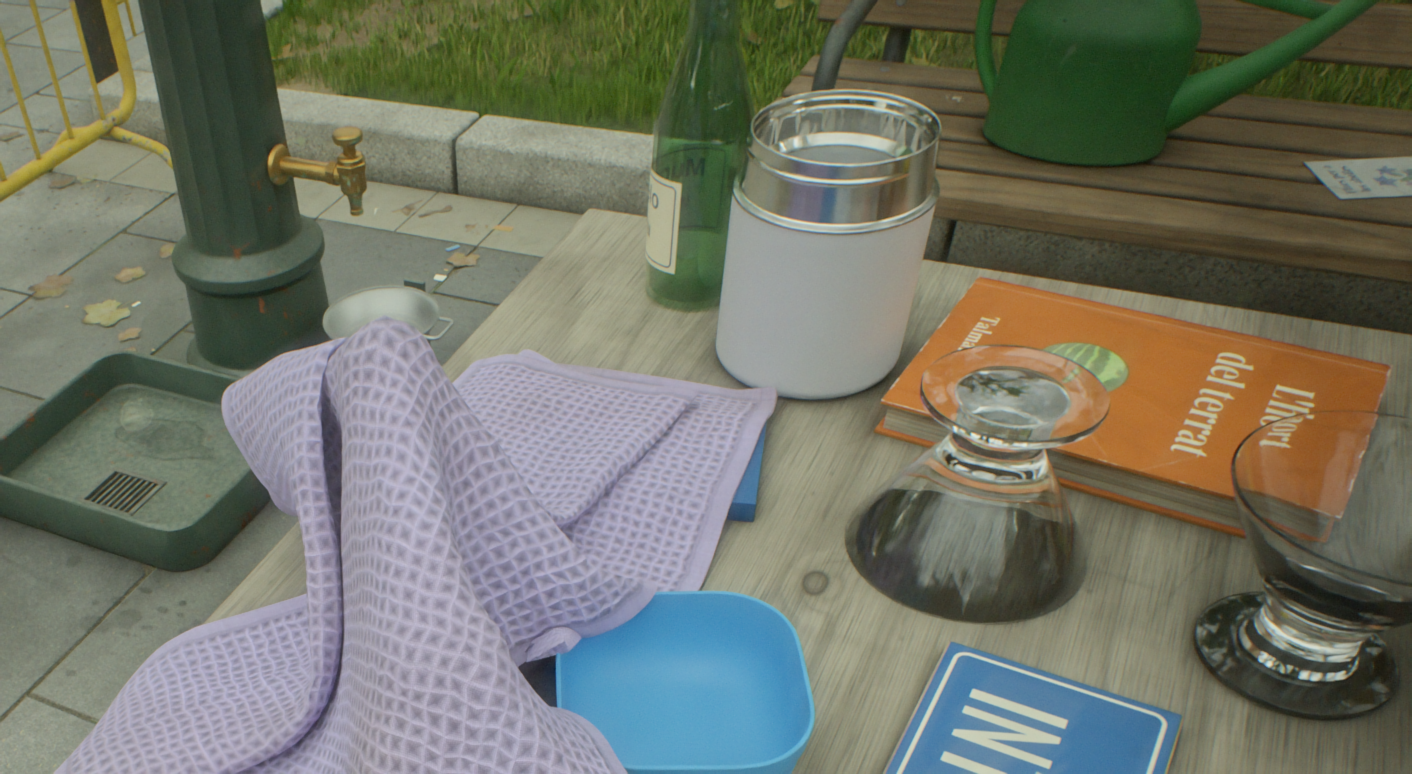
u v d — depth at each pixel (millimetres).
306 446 475
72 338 2333
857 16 1453
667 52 2703
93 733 539
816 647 538
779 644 494
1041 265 2123
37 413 2008
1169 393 609
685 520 592
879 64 1752
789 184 590
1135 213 1391
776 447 641
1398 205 1351
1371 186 1384
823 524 594
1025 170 1488
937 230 2169
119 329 2341
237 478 1821
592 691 519
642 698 518
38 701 1653
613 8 2934
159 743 510
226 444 2001
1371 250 1296
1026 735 483
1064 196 1433
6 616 1782
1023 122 1488
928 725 491
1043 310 671
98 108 2662
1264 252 1344
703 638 517
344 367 444
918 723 492
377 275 2396
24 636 1748
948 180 1487
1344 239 1312
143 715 531
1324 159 1439
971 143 1566
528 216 2507
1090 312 666
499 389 672
